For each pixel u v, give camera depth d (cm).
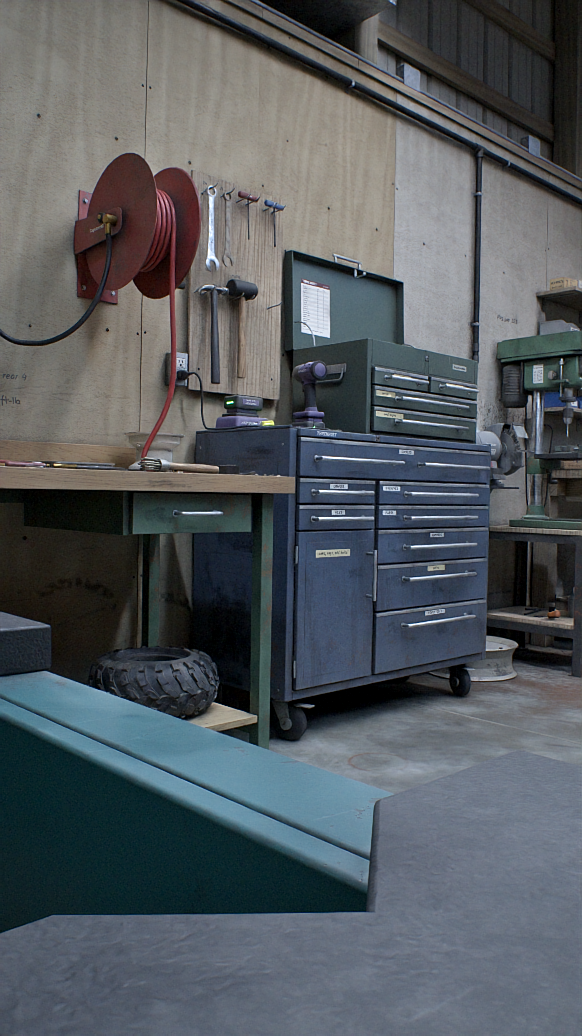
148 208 222.8
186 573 282.4
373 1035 8.0
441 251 372.2
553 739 263.4
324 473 255.3
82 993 8.6
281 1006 8.5
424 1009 8.4
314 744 254.3
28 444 240.1
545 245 432.4
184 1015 8.3
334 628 260.5
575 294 419.9
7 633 31.1
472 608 311.2
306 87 312.7
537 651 414.4
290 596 249.0
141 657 234.9
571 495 424.6
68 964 9.1
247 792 19.7
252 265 293.6
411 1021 8.2
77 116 248.8
